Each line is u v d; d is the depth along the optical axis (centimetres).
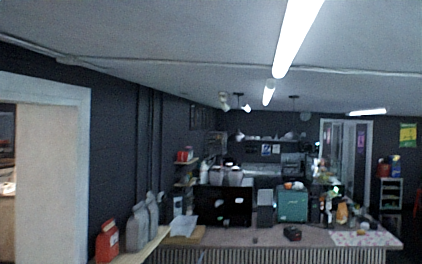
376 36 85.5
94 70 162.5
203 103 468.0
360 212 343.3
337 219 301.9
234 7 67.4
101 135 172.3
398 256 412.5
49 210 145.7
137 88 220.4
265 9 68.0
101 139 172.5
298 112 648.9
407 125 671.2
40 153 144.8
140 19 77.4
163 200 277.5
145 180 243.1
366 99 293.4
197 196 274.4
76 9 71.4
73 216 146.7
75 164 146.3
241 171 295.7
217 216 276.4
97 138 168.1
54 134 145.2
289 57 87.6
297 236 254.1
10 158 598.5
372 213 613.4
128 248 175.8
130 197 215.0
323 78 168.8
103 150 175.1
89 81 158.1
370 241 257.4
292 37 67.0
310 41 93.5
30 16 77.4
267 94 208.8
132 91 212.4
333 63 126.1
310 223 299.7
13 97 107.9
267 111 643.0
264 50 107.5
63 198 146.1
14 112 597.5
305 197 297.1
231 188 277.1
